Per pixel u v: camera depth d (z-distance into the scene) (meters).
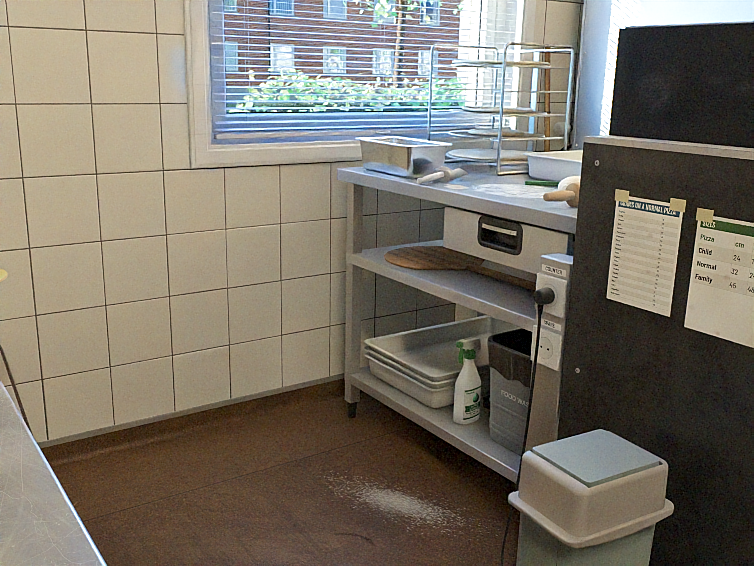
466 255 2.591
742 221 1.319
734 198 1.327
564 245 1.818
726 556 1.429
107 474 2.357
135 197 2.363
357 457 2.496
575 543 1.299
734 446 1.387
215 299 2.591
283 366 2.803
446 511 2.198
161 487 2.290
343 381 2.972
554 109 3.281
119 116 2.283
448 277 2.336
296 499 2.242
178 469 2.396
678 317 1.447
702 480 1.450
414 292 3.073
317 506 2.208
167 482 2.319
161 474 2.364
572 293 1.653
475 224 2.065
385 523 2.132
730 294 1.355
